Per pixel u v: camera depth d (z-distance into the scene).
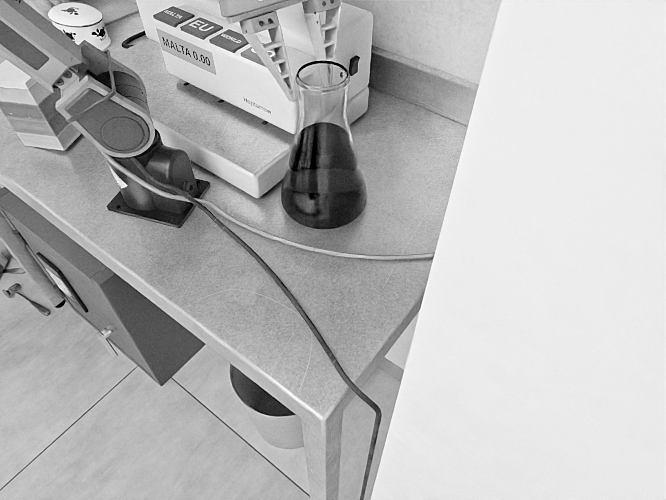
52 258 1.178
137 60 0.731
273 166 0.588
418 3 0.654
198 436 1.302
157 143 0.543
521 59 0.144
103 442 1.291
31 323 1.525
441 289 0.237
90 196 0.607
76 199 0.604
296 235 0.567
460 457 0.344
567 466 0.265
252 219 0.583
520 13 0.136
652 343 0.178
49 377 1.409
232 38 0.587
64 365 1.433
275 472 1.245
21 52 0.421
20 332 1.504
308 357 0.466
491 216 0.188
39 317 1.539
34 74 0.438
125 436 1.302
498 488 0.337
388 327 0.488
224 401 1.365
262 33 0.602
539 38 0.137
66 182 0.624
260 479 1.234
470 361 0.260
